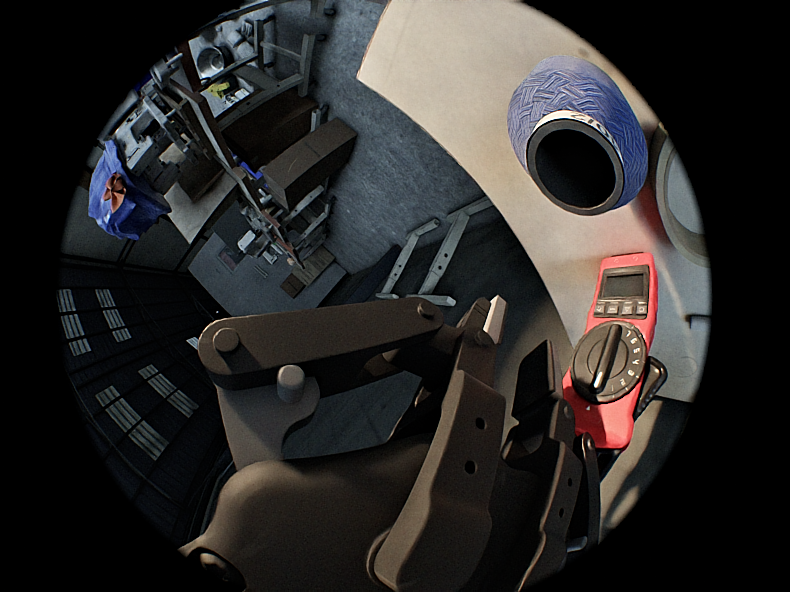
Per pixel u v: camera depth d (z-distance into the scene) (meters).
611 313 0.090
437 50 0.079
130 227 0.492
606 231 0.105
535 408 0.061
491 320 0.072
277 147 1.209
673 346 0.072
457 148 0.157
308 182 1.315
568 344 0.368
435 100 0.124
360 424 0.769
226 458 1.749
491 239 1.030
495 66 0.069
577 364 0.095
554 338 0.412
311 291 5.490
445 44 0.071
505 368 0.481
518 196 0.155
